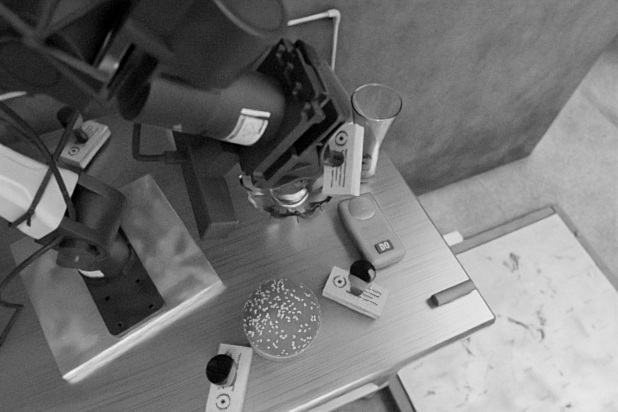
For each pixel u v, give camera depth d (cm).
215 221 35.4
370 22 82.5
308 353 51.6
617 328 128.6
